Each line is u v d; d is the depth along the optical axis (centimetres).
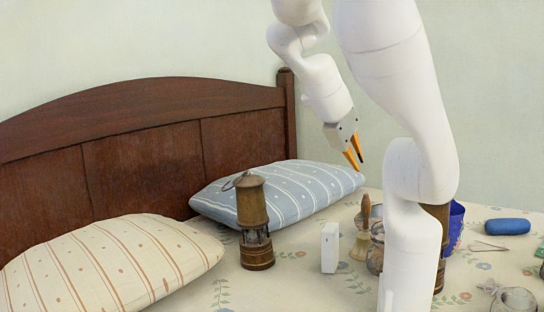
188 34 105.0
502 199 110.3
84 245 52.5
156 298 54.2
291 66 50.7
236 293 63.7
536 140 97.9
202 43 111.2
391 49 27.7
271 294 63.8
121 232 60.8
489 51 100.2
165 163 100.8
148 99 90.4
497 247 74.4
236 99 122.8
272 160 147.9
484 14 97.0
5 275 40.9
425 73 30.5
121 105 82.5
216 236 90.5
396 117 34.0
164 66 99.3
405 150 43.4
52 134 64.1
